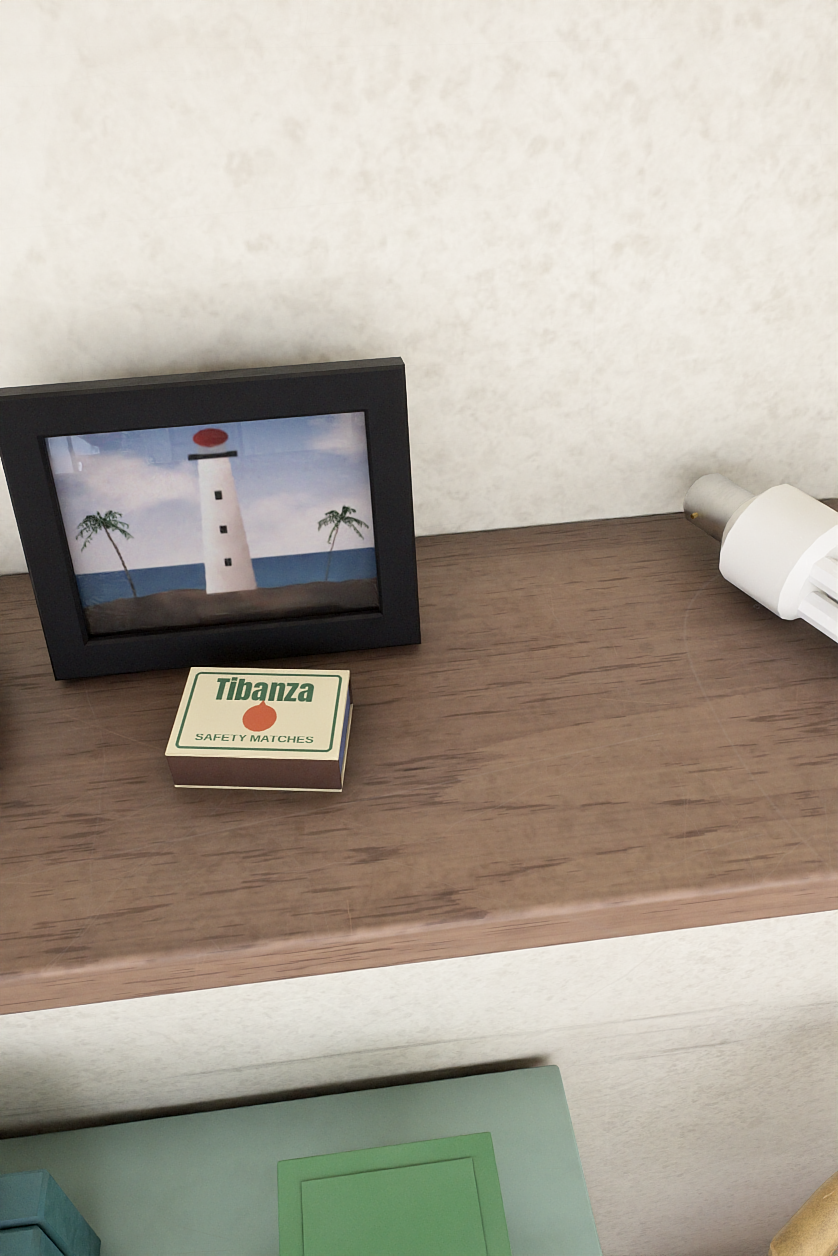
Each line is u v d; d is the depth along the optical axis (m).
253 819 0.308
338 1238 0.598
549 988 0.703
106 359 0.343
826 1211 0.684
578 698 0.343
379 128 0.304
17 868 0.297
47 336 0.335
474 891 0.288
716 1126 0.936
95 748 0.330
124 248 0.319
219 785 0.316
